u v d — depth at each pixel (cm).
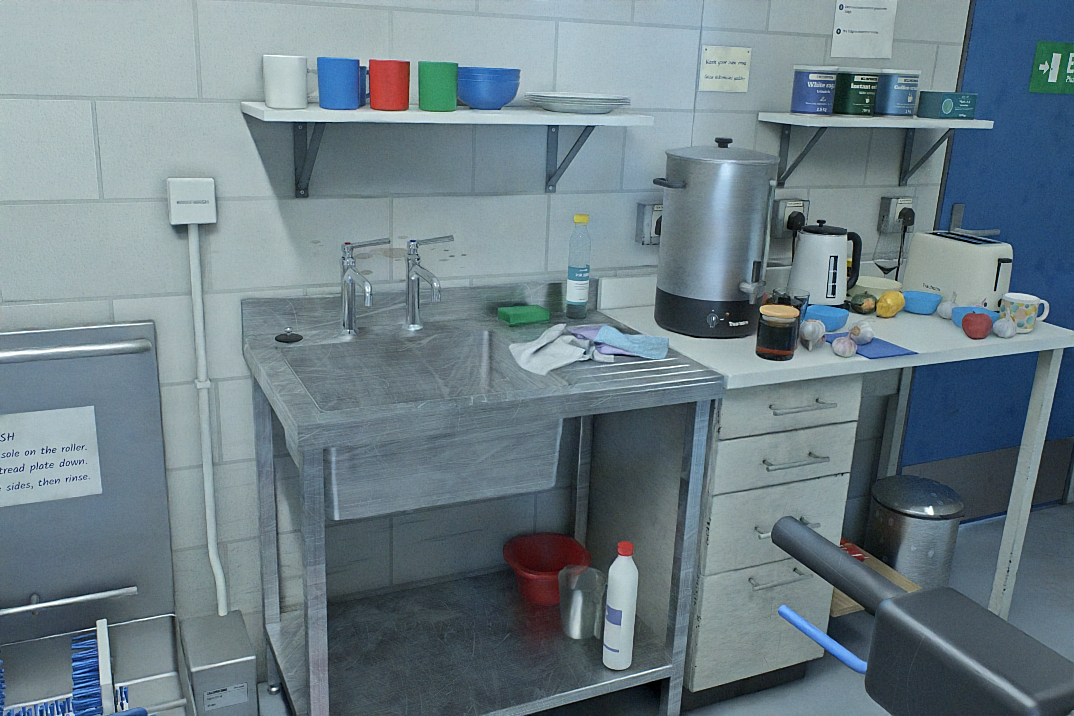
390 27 211.2
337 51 208.0
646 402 196.4
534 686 213.9
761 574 228.6
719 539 219.8
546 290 244.0
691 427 207.4
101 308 202.4
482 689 212.1
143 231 201.7
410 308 224.0
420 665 219.4
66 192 193.6
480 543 258.9
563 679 216.7
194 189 199.8
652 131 245.9
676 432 225.7
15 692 213.8
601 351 212.3
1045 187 312.5
